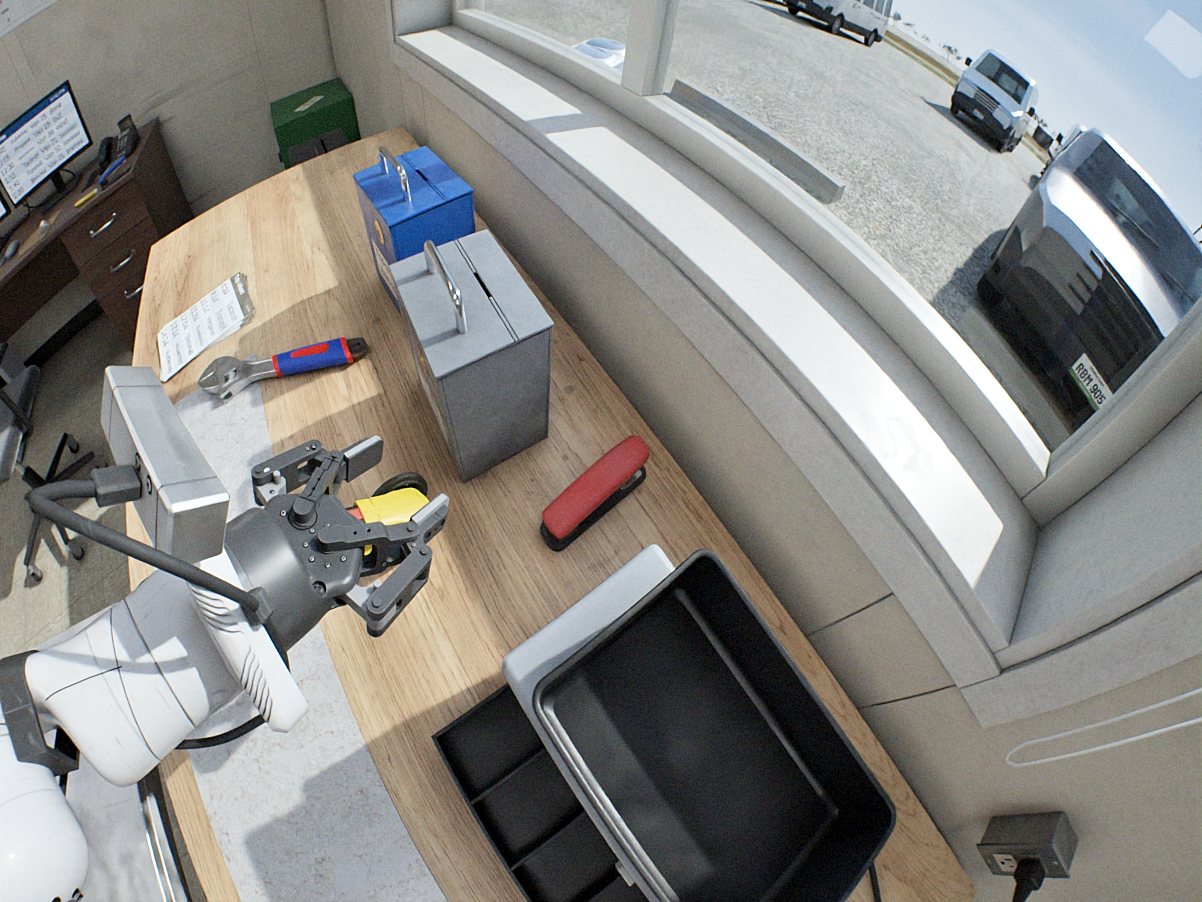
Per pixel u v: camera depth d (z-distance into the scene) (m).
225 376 0.514
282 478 0.256
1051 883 0.189
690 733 0.241
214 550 0.116
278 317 0.600
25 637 0.676
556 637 0.270
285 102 1.549
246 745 0.316
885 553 0.337
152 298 0.601
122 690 0.103
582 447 0.544
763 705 0.251
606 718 0.242
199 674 0.137
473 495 0.495
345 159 0.870
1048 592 0.233
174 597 0.140
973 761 0.295
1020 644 0.232
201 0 1.009
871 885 0.301
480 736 0.360
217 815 0.269
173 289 0.617
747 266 0.428
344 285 0.647
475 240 0.453
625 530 0.496
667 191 0.486
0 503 0.850
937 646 0.308
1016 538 0.297
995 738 0.266
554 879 0.301
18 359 1.035
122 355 1.371
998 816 0.265
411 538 0.267
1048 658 0.204
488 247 0.448
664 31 0.491
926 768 0.360
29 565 0.750
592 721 0.241
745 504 0.504
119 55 0.859
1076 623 0.182
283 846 0.275
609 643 0.262
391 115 1.126
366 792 0.323
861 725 0.398
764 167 0.482
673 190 0.490
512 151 0.609
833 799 0.217
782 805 0.219
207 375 0.508
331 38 1.577
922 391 0.374
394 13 0.786
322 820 0.299
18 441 0.633
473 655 0.408
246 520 0.191
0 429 0.588
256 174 1.806
